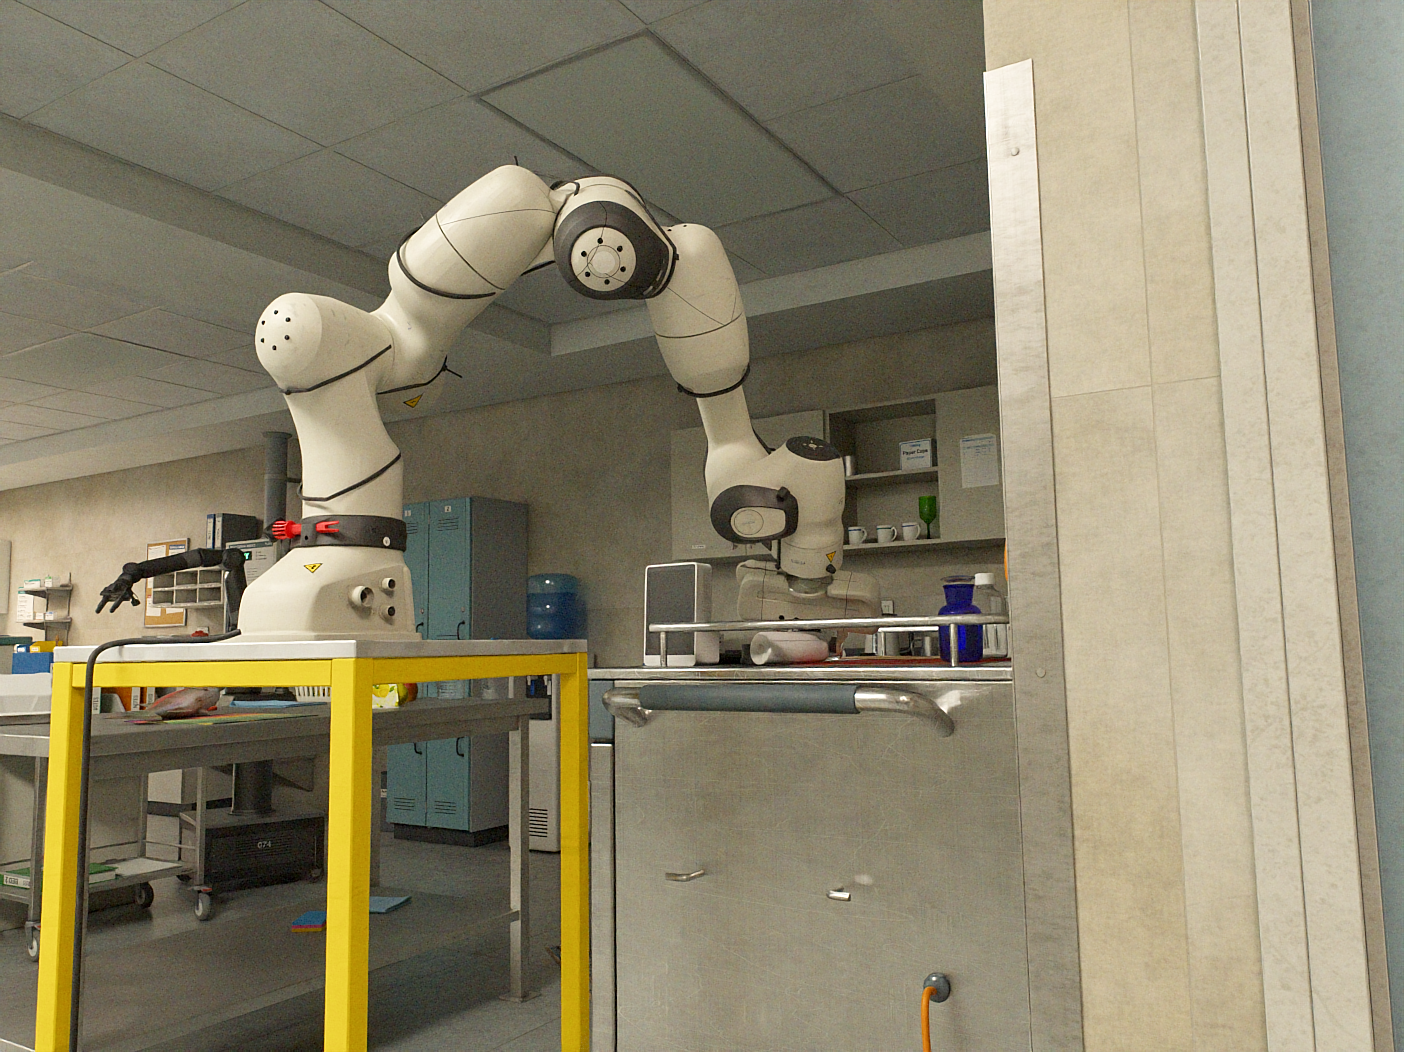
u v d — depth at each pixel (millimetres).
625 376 5530
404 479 6437
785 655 1459
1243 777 789
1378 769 801
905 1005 1254
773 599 1480
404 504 5802
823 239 4100
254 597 1110
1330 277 843
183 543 7534
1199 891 798
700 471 4951
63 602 8315
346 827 926
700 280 1192
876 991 1273
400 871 4830
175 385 6156
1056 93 904
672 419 5448
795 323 4666
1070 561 867
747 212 3826
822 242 4131
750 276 4499
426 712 2755
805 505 1357
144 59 2774
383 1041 2732
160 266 3848
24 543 8696
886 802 1286
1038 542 880
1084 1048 831
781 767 1363
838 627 1356
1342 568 800
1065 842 849
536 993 3079
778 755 1367
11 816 3953
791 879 1343
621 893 1475
